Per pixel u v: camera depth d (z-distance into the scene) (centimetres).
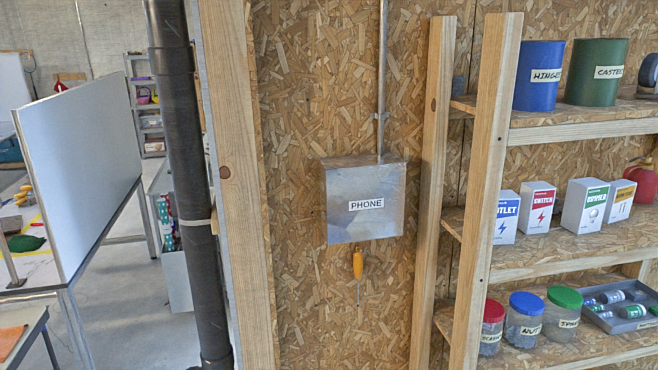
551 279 136.1
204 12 83.2
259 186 98.5
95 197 223.3
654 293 126.0
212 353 120.2
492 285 131.6
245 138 93.7
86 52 580.7
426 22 98.2
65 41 572.3
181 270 251.6
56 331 265.5
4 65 510.4
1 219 239.9
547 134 81.0
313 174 105.6
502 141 79.0
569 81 90.2
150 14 87.8
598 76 85.1
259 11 89.8
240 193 98.0
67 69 584.6
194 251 108.0
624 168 126.3
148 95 592.3
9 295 179.3
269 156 101.6
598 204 99.1
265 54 93.2
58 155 185.0
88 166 217.7
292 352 124.1
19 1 545.8
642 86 92.8
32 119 165.6
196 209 104.2
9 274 179.0
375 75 100.1
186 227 105.8
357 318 124.8
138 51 595.4
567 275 137.0
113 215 250.3
